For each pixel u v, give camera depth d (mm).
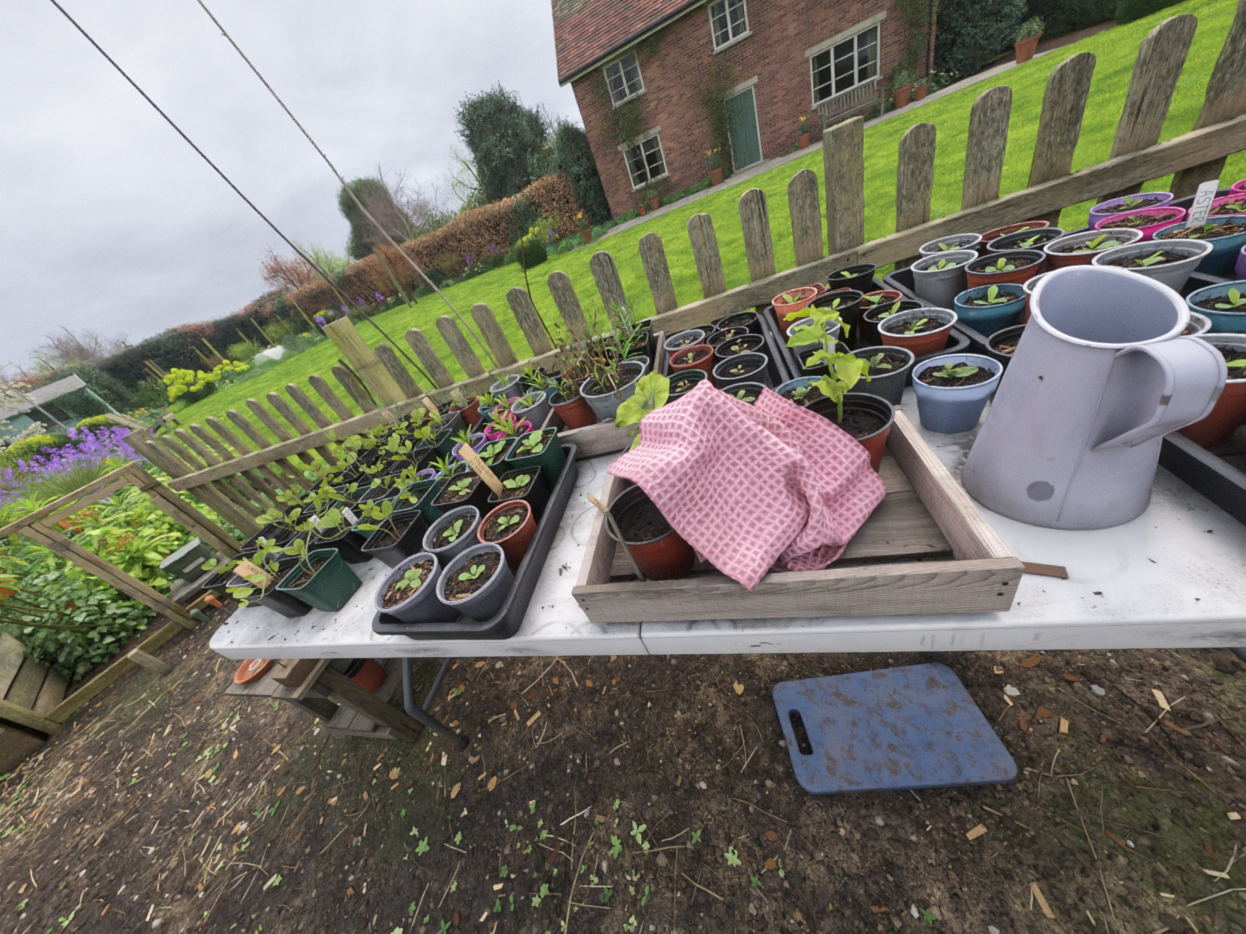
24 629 2310
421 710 1052
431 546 595
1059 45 9297
